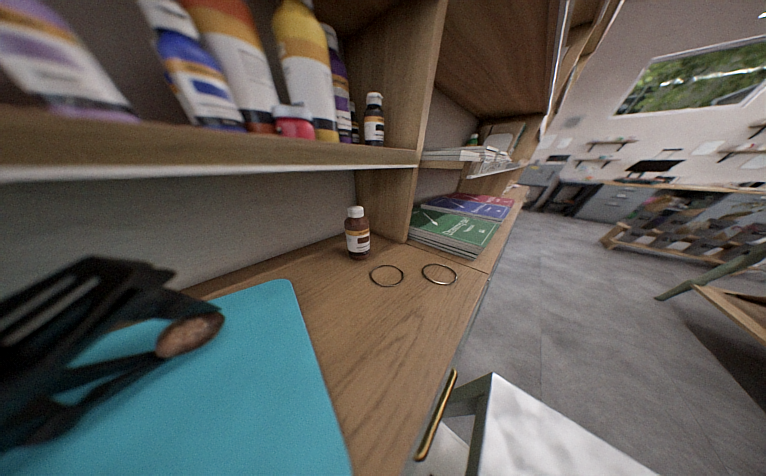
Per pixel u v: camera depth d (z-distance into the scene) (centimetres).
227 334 20.7
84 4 14.1
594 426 59.4
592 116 258.3
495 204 68.9
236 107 14.8
